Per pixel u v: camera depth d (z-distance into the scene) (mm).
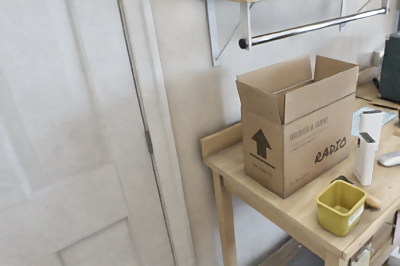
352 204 889
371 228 853
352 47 1655
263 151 946
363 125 1124
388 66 1497
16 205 806
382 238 1060
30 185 825
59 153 848
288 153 897
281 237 1752
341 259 850
